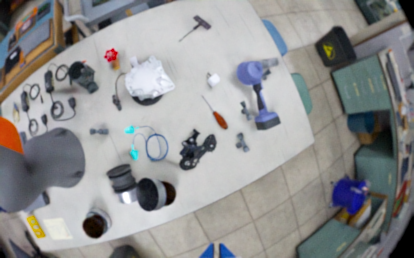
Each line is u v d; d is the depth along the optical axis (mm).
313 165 1563
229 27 733
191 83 699
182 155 657
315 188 1556
